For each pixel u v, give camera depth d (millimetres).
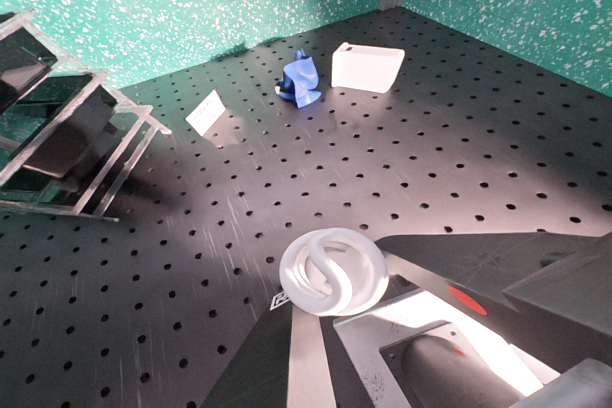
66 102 223
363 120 341
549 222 230
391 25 474
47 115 290
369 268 91
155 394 200
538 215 235
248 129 366
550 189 247
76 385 212
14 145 265
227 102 412
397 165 291
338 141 326
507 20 355
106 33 394
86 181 355
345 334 191
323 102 375
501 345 173
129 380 209
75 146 234
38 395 212
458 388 118
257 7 434
